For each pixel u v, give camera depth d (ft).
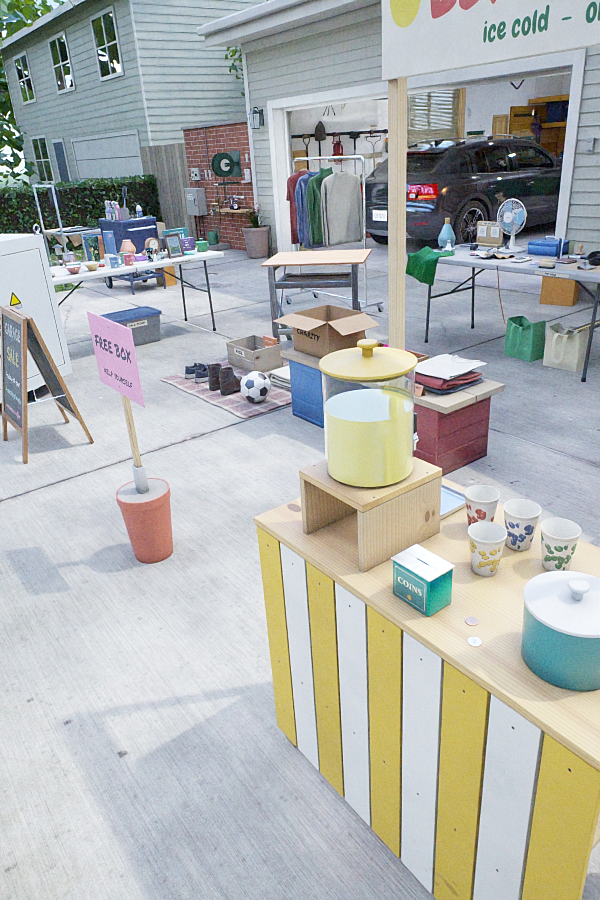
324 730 5.515
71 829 5.697
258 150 33.373
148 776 6.132
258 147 33.241
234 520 10.262
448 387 10.716
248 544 9.615
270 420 13.922
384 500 4.455
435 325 20.052
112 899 5.138
